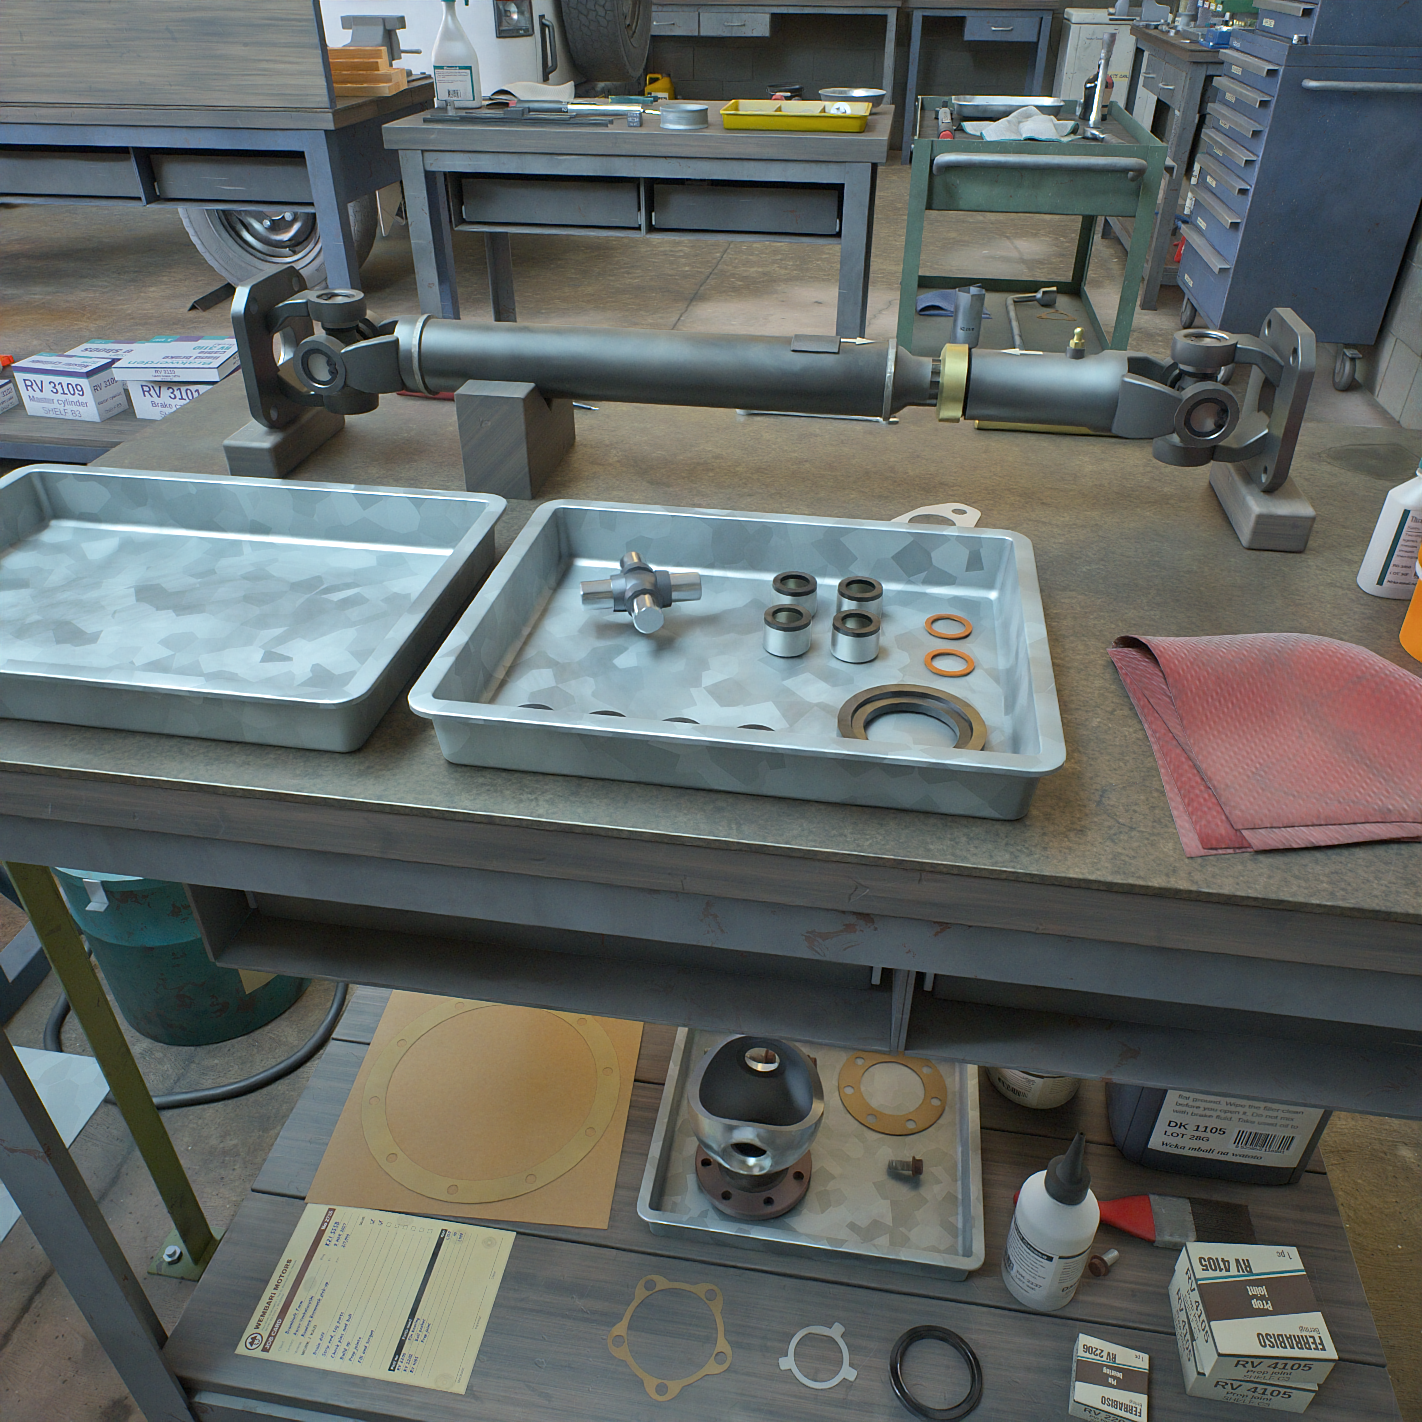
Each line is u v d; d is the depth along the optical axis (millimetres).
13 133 2380
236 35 2199
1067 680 611
